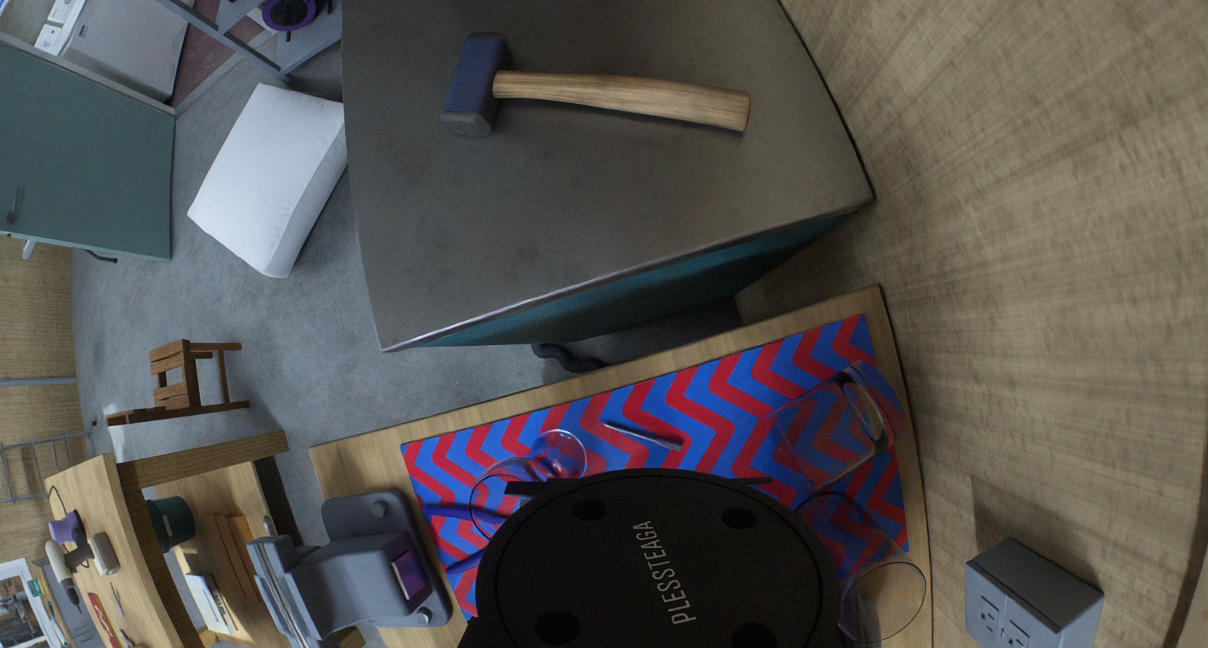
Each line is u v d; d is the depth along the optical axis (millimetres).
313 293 1470
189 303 1585
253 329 1511
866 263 414
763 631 56
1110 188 113
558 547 74
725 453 401
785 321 402
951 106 211
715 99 339
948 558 336
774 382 398
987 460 264
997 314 229
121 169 1295
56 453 1471
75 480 701
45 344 1559
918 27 206
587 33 385
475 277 388
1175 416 88
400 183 402
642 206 372
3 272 1154
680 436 407
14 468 1026
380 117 409
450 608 430
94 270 1798
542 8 392
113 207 1248
